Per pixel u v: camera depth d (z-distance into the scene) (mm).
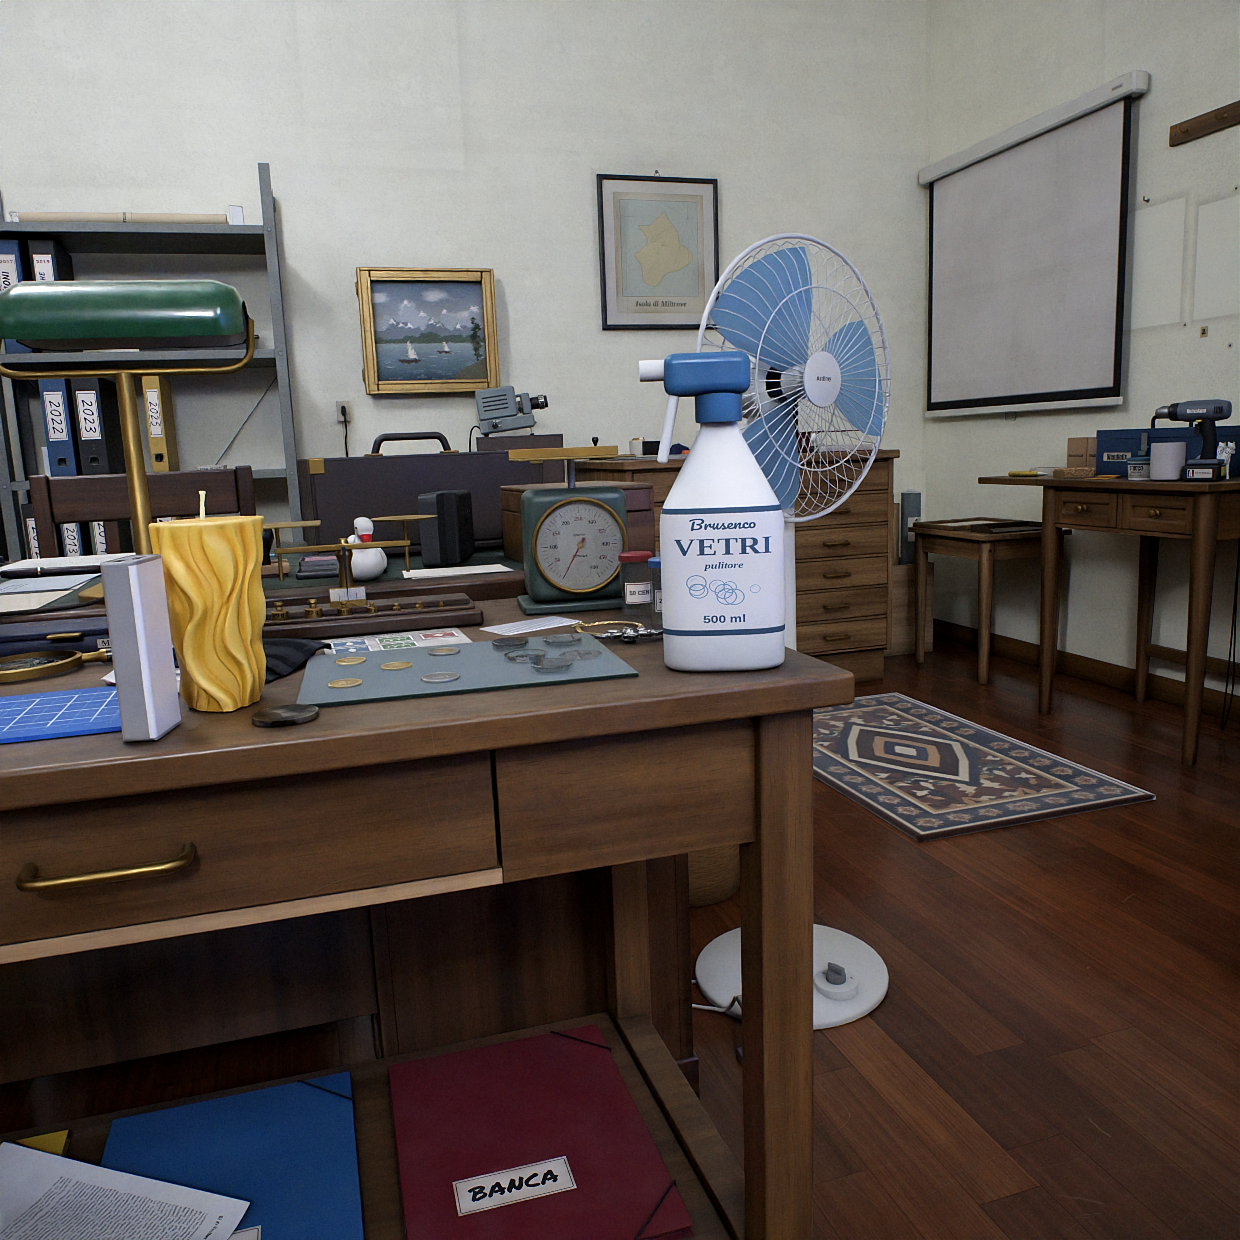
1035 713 3205
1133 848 2142
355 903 655
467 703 661
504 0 3600
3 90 3186
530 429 3886
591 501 994
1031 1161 1230
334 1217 884
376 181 3572
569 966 1285
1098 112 3250
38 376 1067
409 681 718
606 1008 1311
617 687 689
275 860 633
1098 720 3098
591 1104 1027
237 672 663
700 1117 1003
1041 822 2308
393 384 3642
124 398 1087
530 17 3637
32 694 722
